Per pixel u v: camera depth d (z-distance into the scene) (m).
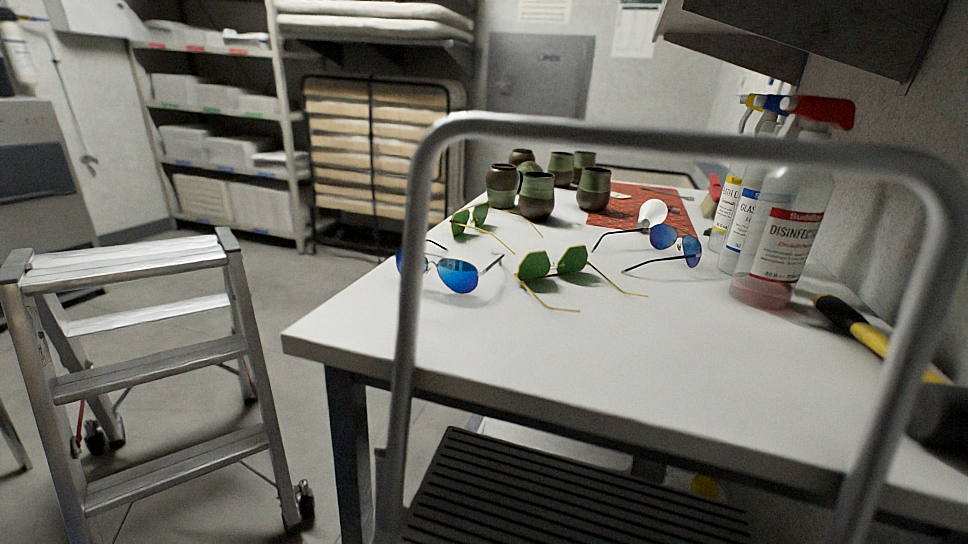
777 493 0.448
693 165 2.584
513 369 0.482
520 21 2.564
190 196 3.226
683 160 2.589
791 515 0.850
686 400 0.452
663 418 0.425
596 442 0.491
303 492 1.247
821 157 0.324
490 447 0.599
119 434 1.460
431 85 2.424
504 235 0.900
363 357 0.494
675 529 0.512
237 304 1.148
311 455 1.494
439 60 2.782
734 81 1.993
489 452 0.593
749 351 0.547
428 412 1.716
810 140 0.328
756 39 1.209
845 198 0.860
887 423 0.345
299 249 3.075
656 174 2.591
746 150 0.336
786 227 0.608
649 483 0.560
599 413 0.430
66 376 0.998
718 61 2.364
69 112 2.652
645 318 0.609
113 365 1.041
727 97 2.075
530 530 0.506
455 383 0.469
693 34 1.244
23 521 1.241
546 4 2.494
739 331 0.592
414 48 2.799
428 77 2.841
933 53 0.690
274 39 2.547
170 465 1.084
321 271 2.852
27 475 1.373
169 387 1.764
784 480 0.399
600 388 0.461
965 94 0.609
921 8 0.700
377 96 2.554
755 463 0.401
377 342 0.514
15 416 1.586
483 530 0.505
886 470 0.351
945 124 0.635
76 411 1.622
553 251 0.831
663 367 0.503
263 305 2.404
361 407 0.603
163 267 1.033
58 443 0.934
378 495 0.527
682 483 0.907
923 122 0.681
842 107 0.569
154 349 1.986
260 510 1.302
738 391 0.471
